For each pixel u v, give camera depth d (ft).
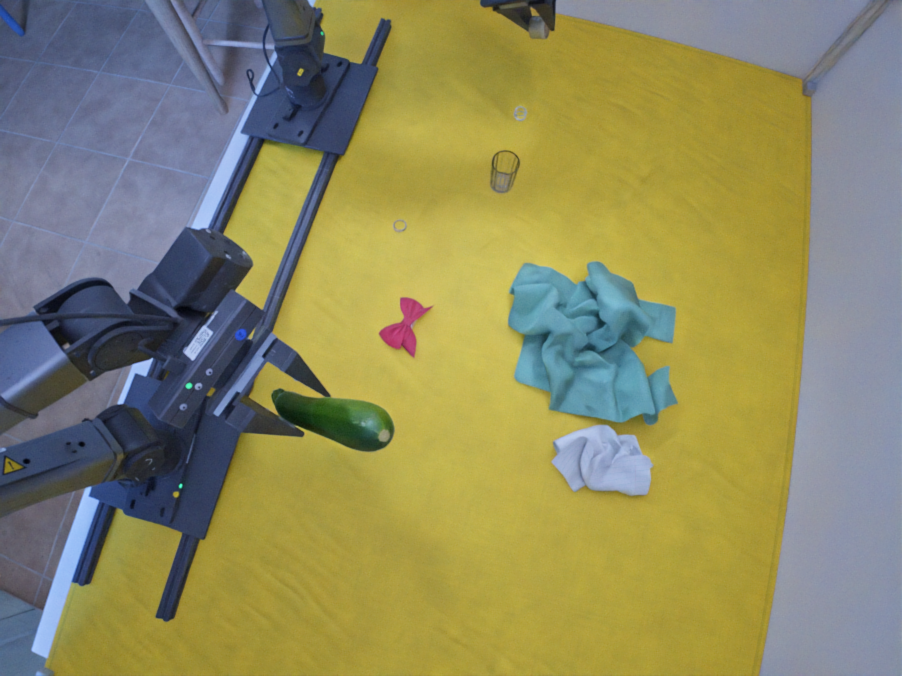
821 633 1.787
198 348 1.370
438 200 2.676
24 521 4.468
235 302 1.394
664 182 2.690
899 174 1.982
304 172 2.735
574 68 2.898
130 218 5.283
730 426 2.346
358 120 2.818
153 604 2.174
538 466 2.316
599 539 2.227
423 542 2.237
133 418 1.886
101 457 1.676
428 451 2.341
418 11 3.031
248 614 2.163
